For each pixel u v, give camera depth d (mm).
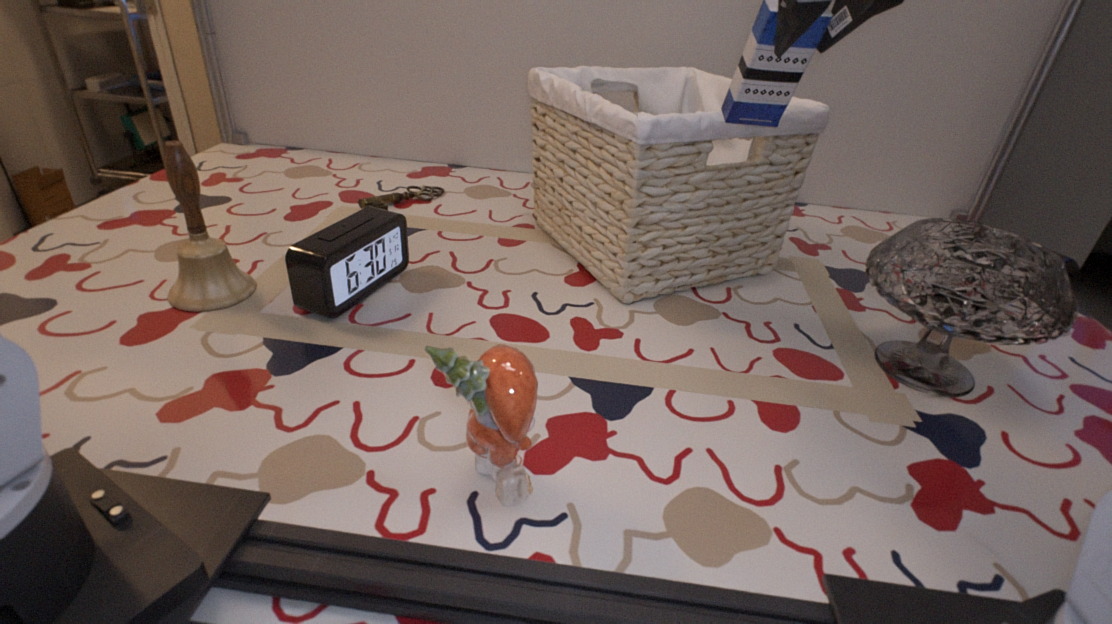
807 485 451
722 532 408
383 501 409
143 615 284
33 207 2317
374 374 526
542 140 745
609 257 663
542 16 895
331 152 1040
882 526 423
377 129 1014
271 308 604
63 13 2240
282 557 334
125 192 825
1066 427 535
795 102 676
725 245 690
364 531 387
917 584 384
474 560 341
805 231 890
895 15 843
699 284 704
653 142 562
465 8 901
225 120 1016
